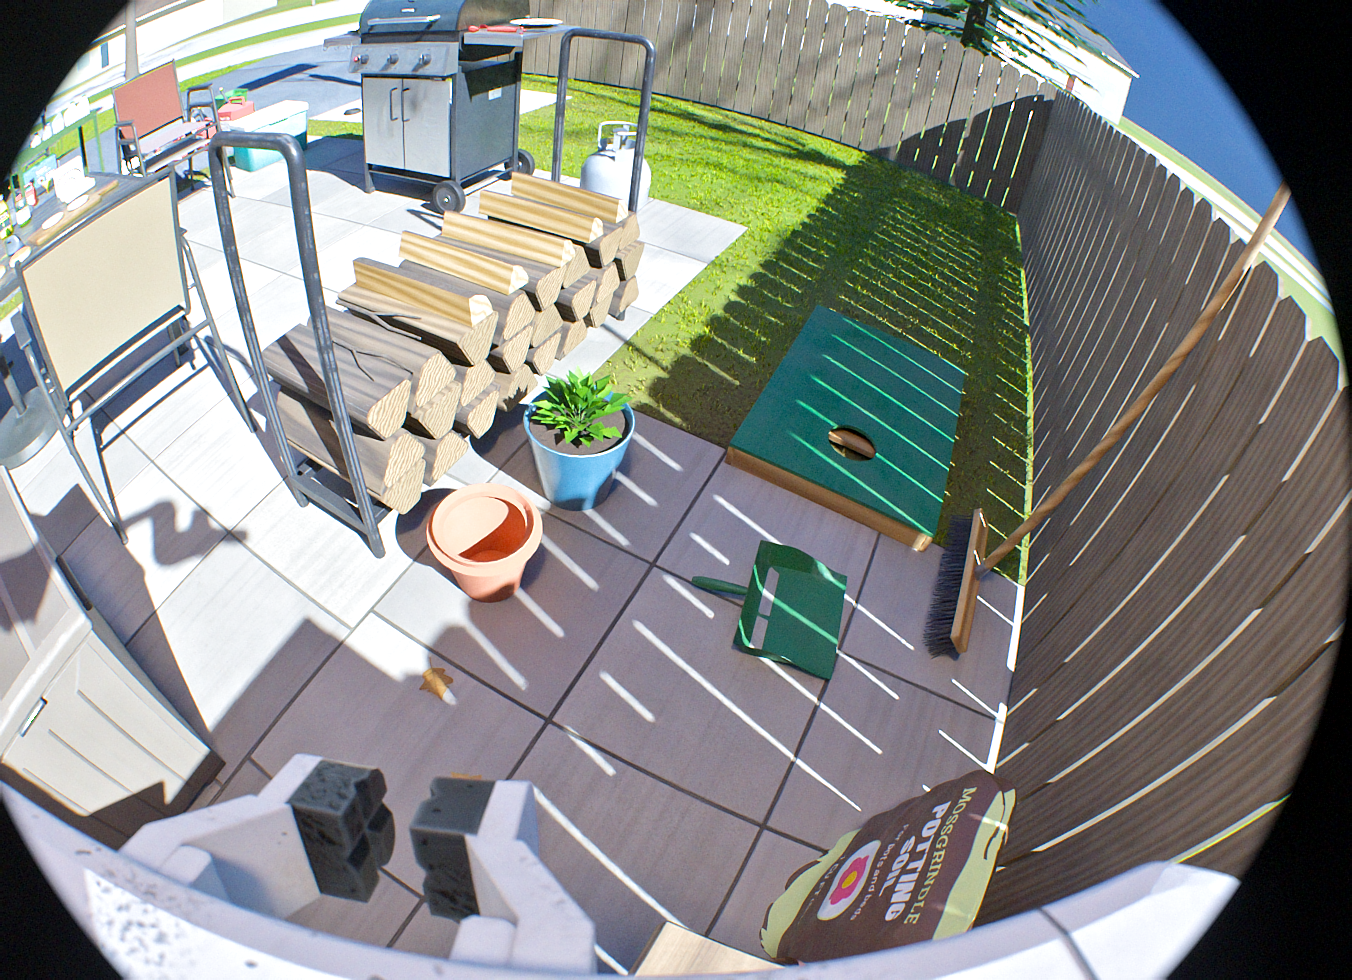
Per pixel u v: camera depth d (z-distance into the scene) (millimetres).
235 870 63
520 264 1600
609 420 1587
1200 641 664
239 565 1417
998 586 1636
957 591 1520
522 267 1485
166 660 1201
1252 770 412
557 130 1853
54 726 608
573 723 1286
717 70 4372
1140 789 650
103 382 1816
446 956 914
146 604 1284
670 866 1098
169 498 1517
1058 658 1189
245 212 2800
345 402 1166
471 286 1520
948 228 3463
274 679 1238
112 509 1453
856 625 1515
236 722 1149
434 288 1366
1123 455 1217
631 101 4509
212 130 3625
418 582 1467
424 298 1402
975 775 809
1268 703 447
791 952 886
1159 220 1218
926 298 2720
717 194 3204
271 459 1663
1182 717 631
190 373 1883
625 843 1123
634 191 1895
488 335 1460
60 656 613
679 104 4566
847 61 3861
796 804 1203
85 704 677
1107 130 1827
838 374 2067
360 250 2497
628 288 2040
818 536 1693
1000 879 913
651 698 1344
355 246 2522
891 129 4077
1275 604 495
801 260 2772
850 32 3681
